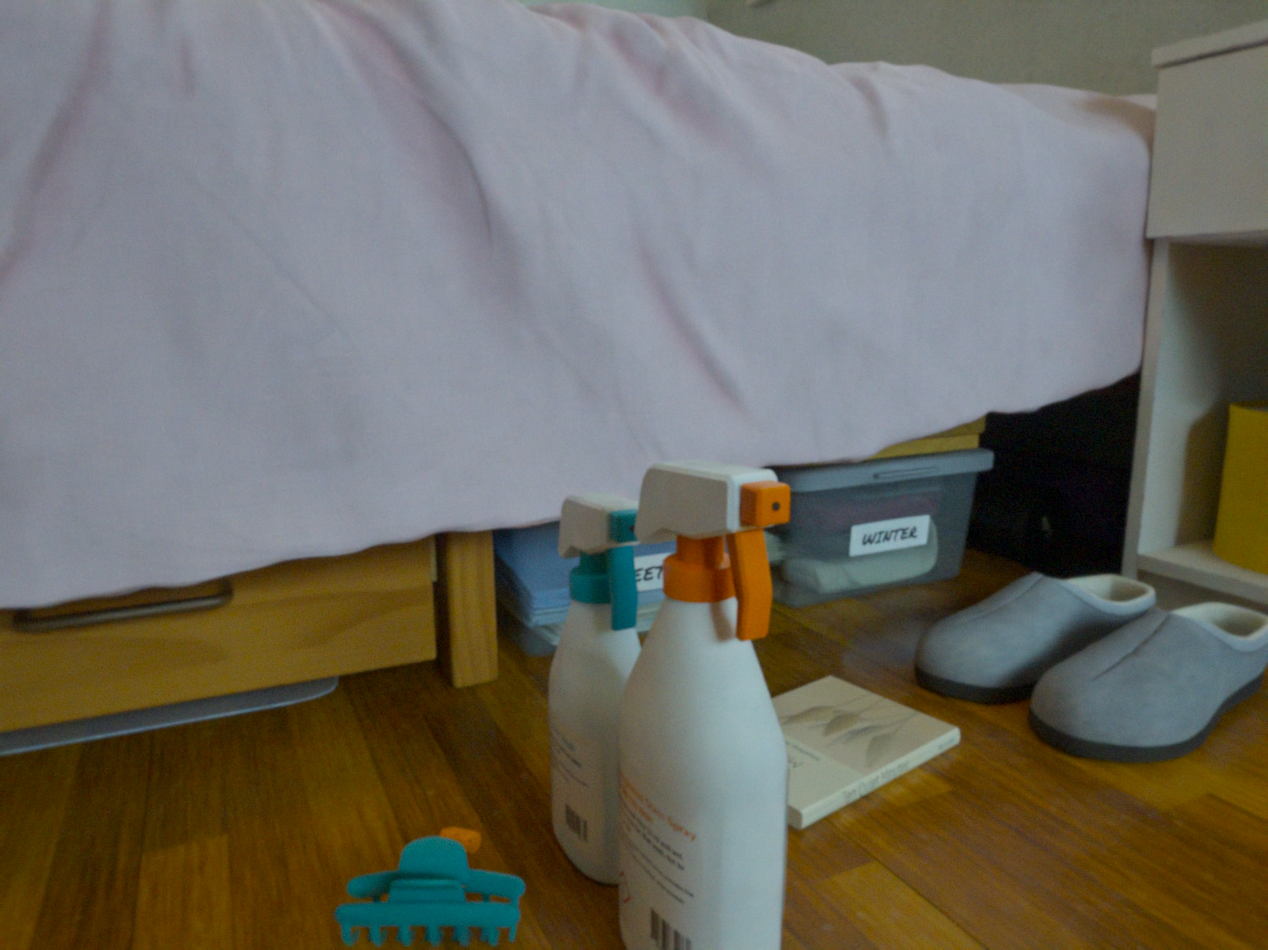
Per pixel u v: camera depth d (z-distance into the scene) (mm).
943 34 1511
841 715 650
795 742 610
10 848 509
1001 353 799
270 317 532
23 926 443
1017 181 771
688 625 368
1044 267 808
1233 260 864
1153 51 789
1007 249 785
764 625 350
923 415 752
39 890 472
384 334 566
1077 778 582
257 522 537
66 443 486
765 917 367
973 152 745
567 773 487
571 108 625
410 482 575
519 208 588
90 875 486
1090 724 597
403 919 420
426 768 606
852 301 699
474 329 603
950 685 698
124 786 580
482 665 734
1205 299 854
